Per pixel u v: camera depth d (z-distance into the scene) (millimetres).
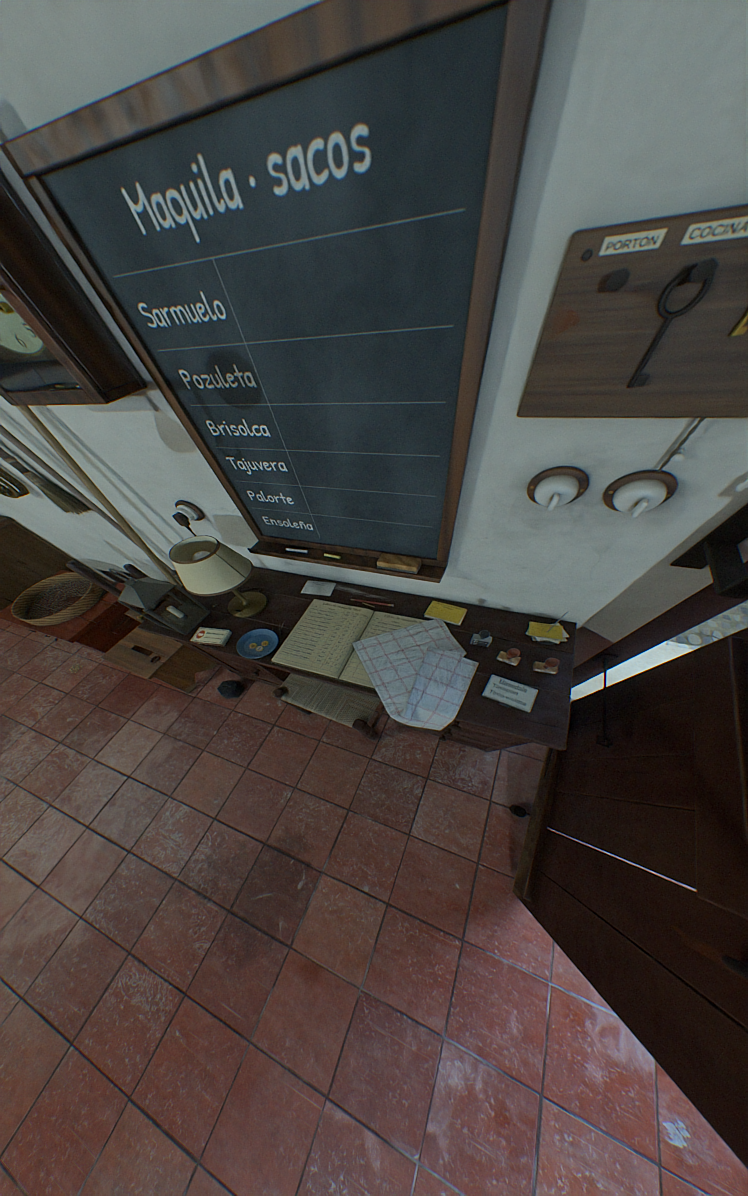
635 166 281
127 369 614
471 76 261
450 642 933
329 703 1171
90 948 1120
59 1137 877
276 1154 821
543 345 393
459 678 857
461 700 817
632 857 649
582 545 673
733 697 562
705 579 651
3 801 1487
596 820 814
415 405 510
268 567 1251
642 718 821
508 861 1139
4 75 347
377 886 1137
